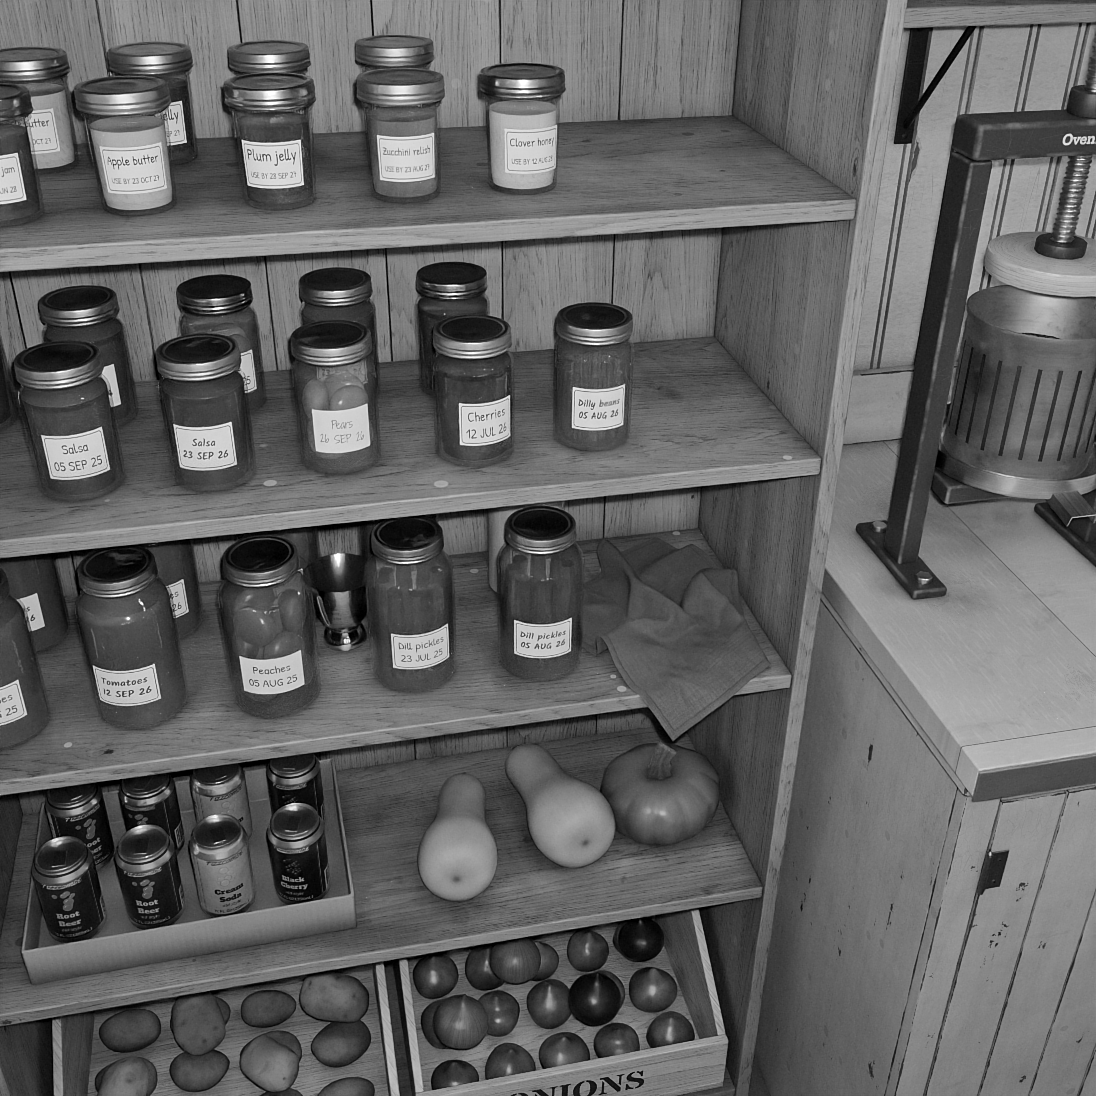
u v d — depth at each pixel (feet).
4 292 4.366
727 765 5.483
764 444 4.246
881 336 5.328
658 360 4.839
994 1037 4.654
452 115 4.395
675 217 3.623
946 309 4.087
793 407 4.355
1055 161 5.073
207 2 4.046
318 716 4.396
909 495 4.452
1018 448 4.261
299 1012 6.166
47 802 5.021
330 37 4.180
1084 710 3.946
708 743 5.717
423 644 4.399
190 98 4.181
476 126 4.422
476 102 4.391
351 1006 5.802
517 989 6.295
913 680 4.067
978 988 4.459
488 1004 5.997
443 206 3.616
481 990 6.288
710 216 3.645
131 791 5.051
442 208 3.600
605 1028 5.894
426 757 5.846
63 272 4.376
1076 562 4.685
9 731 4.200
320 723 4.364
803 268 4.150
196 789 5.111
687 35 4.433
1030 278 4.013
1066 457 4.278
